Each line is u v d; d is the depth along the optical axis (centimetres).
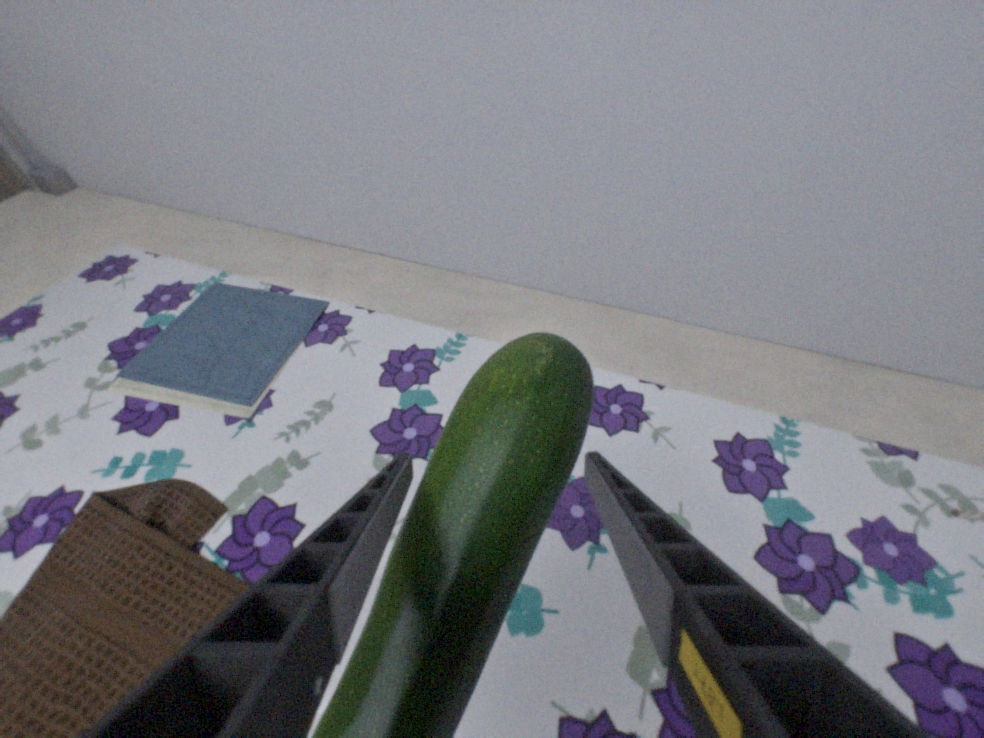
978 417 45.0
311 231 66.0
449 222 55.8
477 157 48.0
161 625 33.0
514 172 47.8
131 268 62.7
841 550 36.4
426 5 39.2
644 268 50.9
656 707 29.8
